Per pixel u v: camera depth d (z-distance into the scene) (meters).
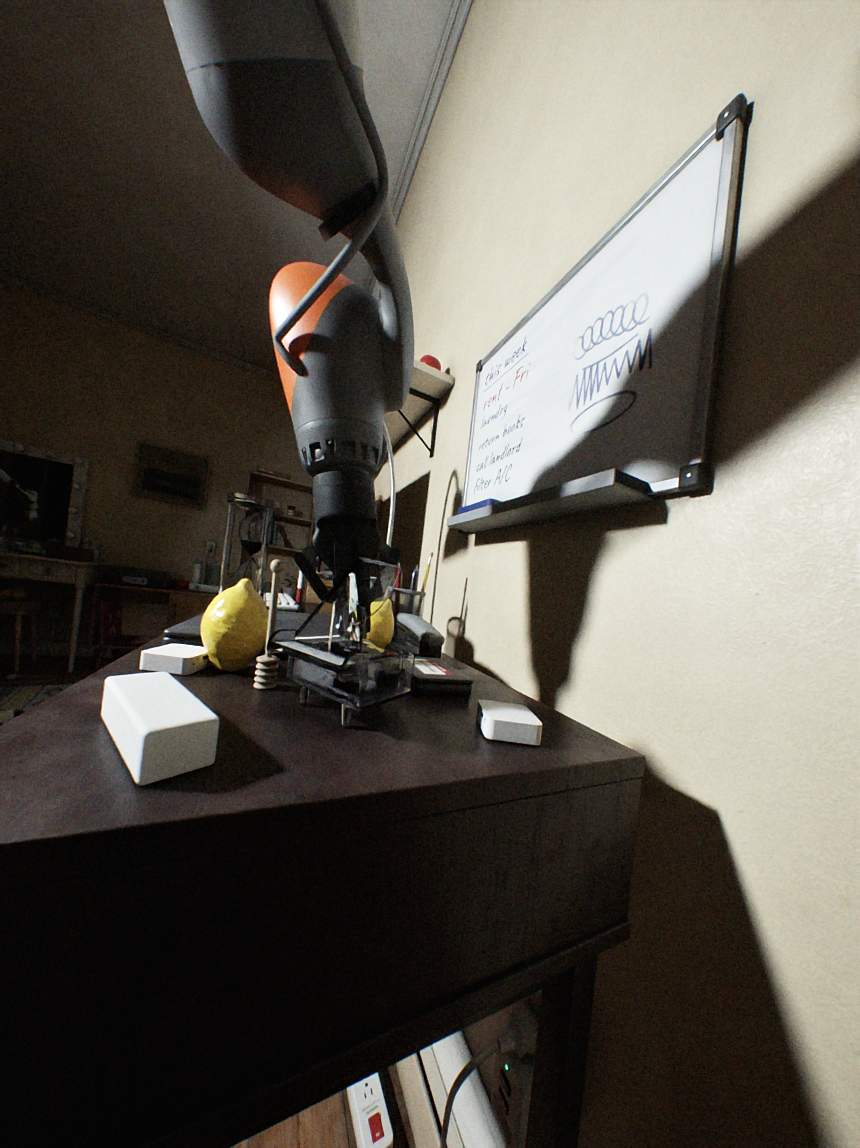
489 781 0.215
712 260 0.337
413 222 1.450
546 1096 0.292
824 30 0.289
